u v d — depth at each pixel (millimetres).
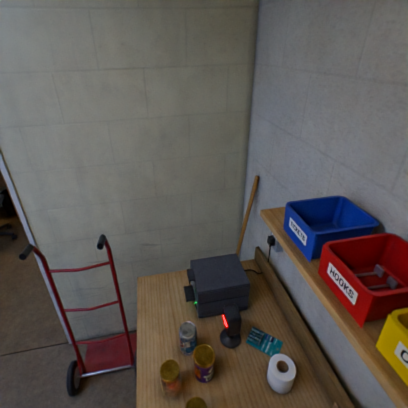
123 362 1963
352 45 748
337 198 802
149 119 1439
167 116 1449
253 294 1297
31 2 1133
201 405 805
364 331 530
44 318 2312
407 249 607
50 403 1761
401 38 611
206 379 951
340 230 657
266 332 1124
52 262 1744
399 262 627
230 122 1529
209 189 1707
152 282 1381
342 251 633
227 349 1066
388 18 638
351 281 541
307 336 1014
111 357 1998
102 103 1359
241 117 1527
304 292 1134
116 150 1483
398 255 629
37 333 2193
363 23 706
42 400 1778
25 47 1197
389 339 466
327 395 920
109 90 1337
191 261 1261
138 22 1229
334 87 832
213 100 1454
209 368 925
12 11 1135
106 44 1246
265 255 1520
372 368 482
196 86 1405
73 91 1310
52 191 1523
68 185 1524
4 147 1371
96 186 1558
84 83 1303
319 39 880
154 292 1324
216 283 1140
